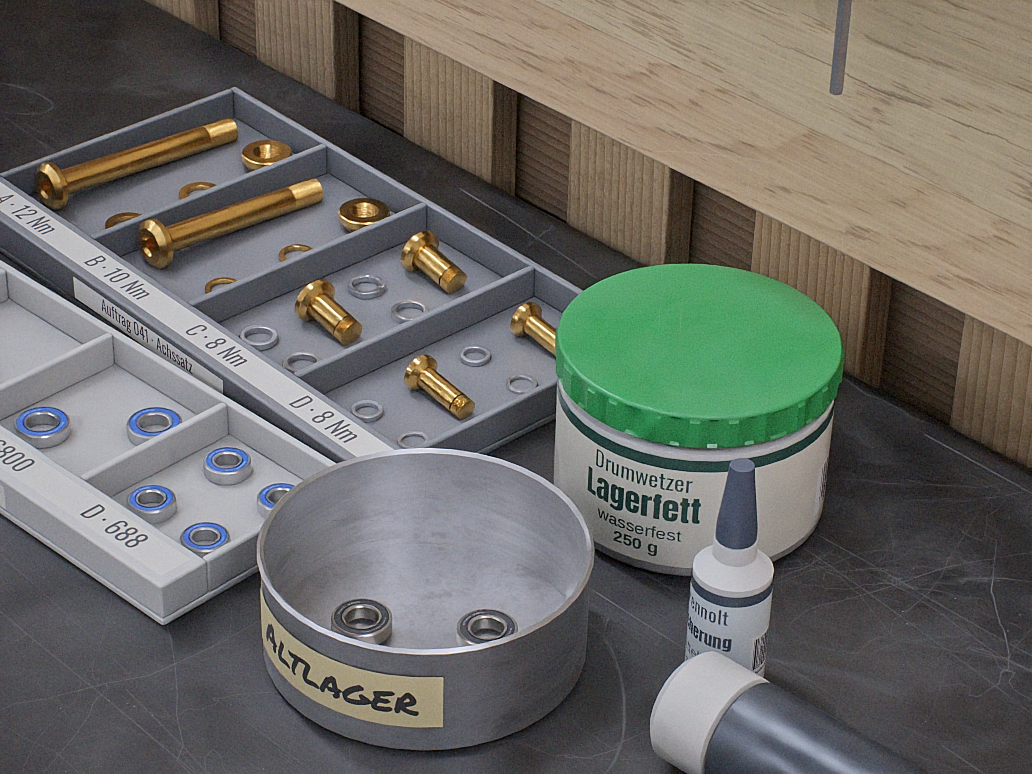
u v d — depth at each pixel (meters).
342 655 0.766
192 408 0.918
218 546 0.848
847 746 0.735
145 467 0.883
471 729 0.778
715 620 0.786
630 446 0.830
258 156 1.065
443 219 1.013
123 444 0.902
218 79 1.133
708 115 0.909
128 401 0.924
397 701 0.769
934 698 0.807
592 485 0.849
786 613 0.840
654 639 0.827
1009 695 0.809
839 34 0.812
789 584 0.852
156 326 0.941
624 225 1.022
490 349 0.957
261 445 0.897
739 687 0.756
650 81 0.924
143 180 1.053
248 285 0.969
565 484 0.864
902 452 0.915
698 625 0.792
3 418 0.912
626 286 0.877
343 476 0.835
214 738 0.784
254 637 0.823
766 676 0.814
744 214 0.998
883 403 0.940
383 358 0.944
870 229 0.874
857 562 0.863
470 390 0.935
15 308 0.972
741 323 0.860
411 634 0.822
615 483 0.840
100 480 0.869
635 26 0.918
